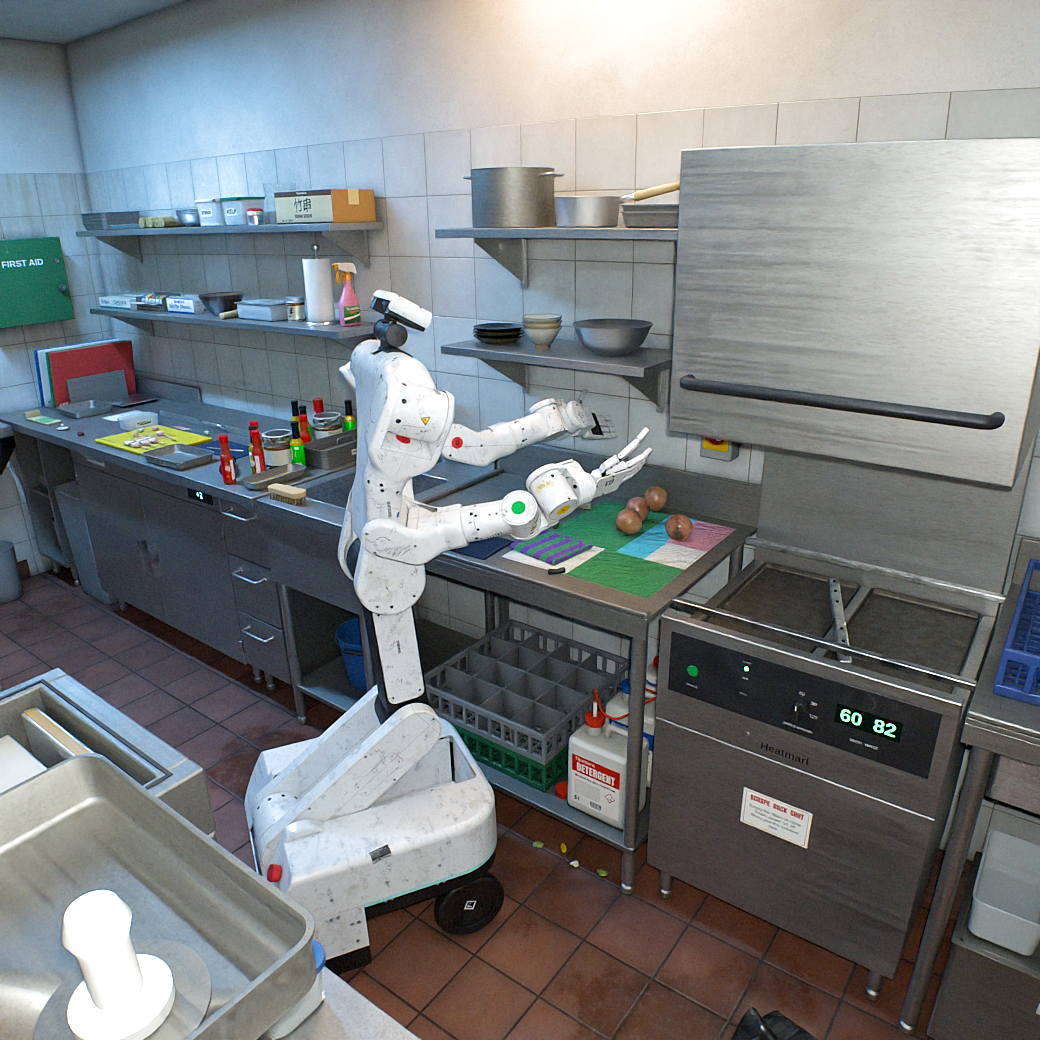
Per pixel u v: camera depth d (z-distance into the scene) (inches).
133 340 160.92
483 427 111.01
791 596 81.56
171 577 125.77
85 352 150.97
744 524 90.69
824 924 70.37
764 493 86.19
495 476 108.35
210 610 121.12
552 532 87.45
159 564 126.66
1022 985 59.88
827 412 56.62
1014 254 46.80
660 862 80.29
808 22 71.77
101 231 137.39
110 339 160.99
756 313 57.52
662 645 71.89
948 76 66.60
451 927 77.99
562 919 81.26
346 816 75.03
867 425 55.21
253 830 81.98
